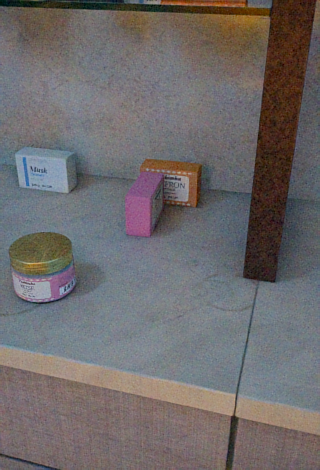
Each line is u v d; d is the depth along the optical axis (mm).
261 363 500
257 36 728
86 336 534
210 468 546
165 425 532
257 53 739
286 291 606
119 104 835
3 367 559
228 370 492
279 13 476
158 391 490
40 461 628
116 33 781
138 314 566
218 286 614
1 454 651
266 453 511
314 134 773
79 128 877
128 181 890
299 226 748
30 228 739
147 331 541
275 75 503
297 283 620
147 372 489
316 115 758
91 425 566
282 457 507
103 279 626
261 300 590
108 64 808
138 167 882
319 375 486
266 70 503
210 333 539
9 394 580
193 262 661
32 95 871
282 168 547
